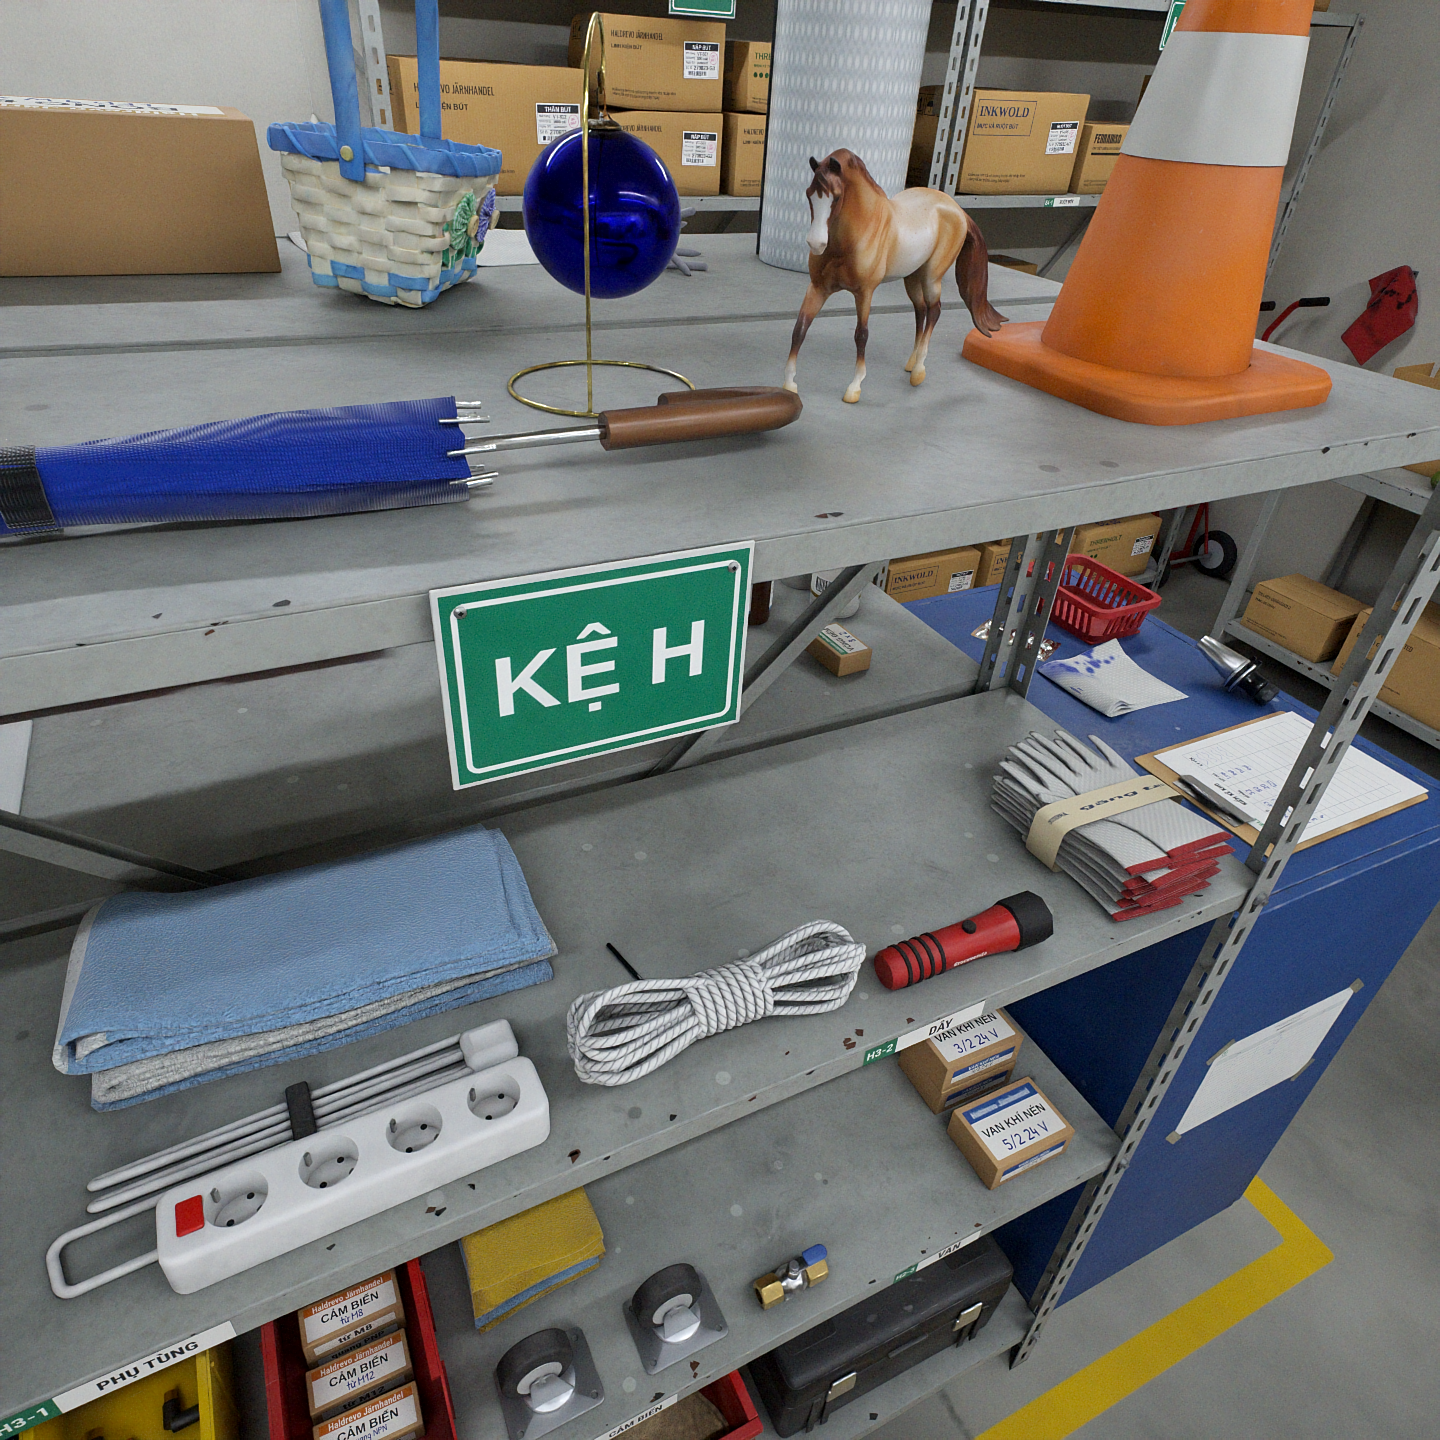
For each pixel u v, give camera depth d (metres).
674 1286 1.035
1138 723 1.457
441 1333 1.079
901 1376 1.515
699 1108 0.771
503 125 2.115
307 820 1.023
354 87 0.719
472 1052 0.777
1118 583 1.720
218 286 0.854
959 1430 1.566
